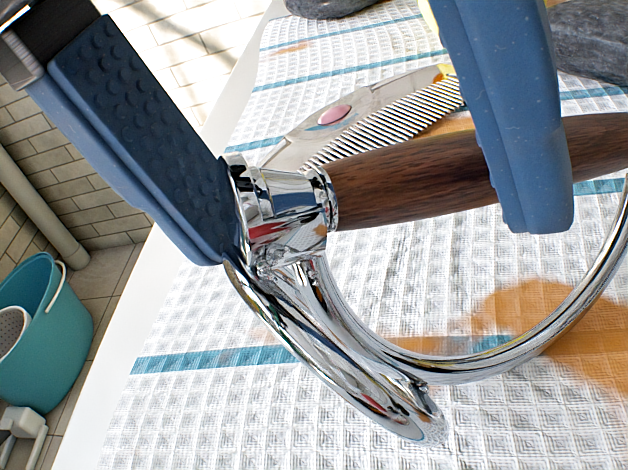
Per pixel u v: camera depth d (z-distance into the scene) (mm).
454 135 96
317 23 339
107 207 1665
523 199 75
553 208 75
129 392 159
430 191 91
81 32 86
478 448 114
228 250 93
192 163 107
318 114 237
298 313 78
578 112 191
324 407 135
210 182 112
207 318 172
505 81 61
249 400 144
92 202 1655
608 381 115
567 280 140
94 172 1556
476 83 63
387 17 313
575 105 195
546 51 56
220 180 89
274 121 254
